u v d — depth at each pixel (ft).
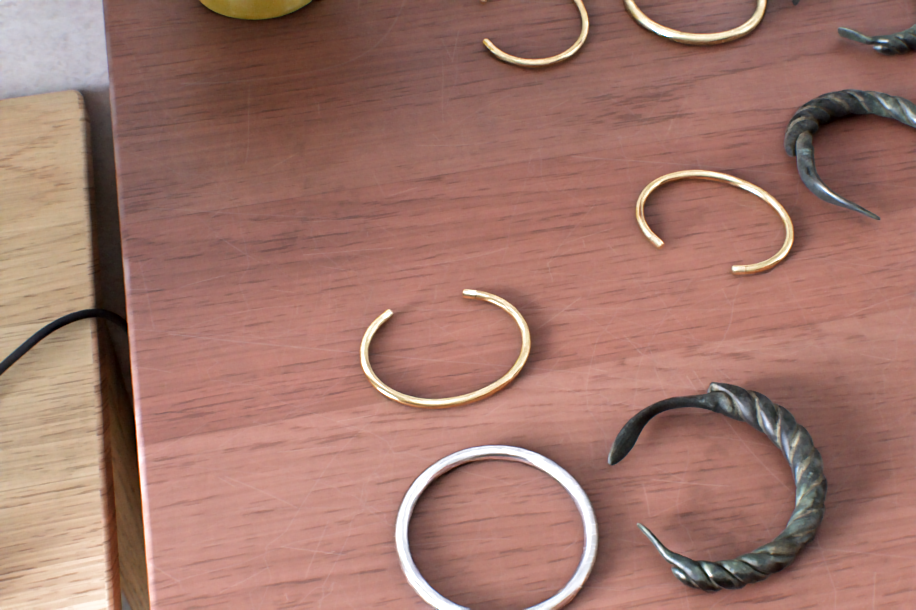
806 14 2.028
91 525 1.857
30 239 2.201
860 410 1.556
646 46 1.976
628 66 1.946
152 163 1.807
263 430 1.530
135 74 1.924
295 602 1.391
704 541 1.442
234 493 1.475
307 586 1.403
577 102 1.895
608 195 1.777
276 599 1.393
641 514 1.463
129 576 3.369
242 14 1.992
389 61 1.948
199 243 1.714
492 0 2.043
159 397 1.558
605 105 1.892
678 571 1.393
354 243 1.717
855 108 1.856
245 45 1.968
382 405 1.554
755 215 1.756
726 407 1.517
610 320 1.639
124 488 3.053
